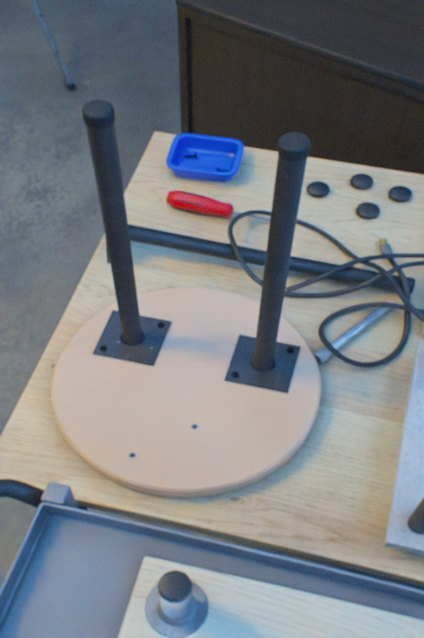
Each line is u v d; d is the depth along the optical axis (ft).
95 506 3.186
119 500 3.162
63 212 7.304
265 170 4.267
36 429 3.343
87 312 3.702
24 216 7.268
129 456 3.168
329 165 4.292
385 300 3.759
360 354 3.578
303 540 3.075
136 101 8.217
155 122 8.036
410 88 4.708
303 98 5.227
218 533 3.115
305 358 3.447
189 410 3.291
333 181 4.221
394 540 2.929
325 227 4.029
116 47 8.720
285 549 3.085
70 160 7.702
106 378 3.379
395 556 3.045
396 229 4.024
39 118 8.043
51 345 3.591
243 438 3.218
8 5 9.109
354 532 3.096
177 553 2.780
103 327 3.535
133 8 9.125
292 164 2.306
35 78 8.399
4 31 8.840
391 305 3.654
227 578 2.675
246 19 4.979
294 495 3.180
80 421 3.257
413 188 4.194
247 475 3.124
